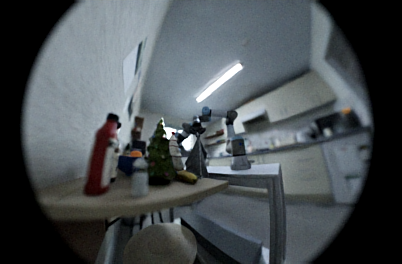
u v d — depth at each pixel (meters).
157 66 1.197
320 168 0.622
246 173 0.308
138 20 0.238
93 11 0.067
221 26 0.716
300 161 0.840
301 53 0.787
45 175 0.061
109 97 0.312
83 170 0.184
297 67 1.019
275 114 1.434
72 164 0.136
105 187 0.123
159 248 0.195
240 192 1.504
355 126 0.387
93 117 0.223
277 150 1.139
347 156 0.402
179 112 2.609
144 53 0.607
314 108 0.922
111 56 0.209
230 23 0.675
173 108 2.392
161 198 0.152
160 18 0.484
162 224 0.341
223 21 0.663
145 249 0.179
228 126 0.680
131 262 0.120
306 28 0.486
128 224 0.607
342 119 0.512
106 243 0.244
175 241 0.238
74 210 0.056
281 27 0.587
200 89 1.764
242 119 1.902
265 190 1.118
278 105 1.399
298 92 1.100
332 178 0.481
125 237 0.451
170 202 0.153
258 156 1.375
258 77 1.393
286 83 1.410
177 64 1.207
